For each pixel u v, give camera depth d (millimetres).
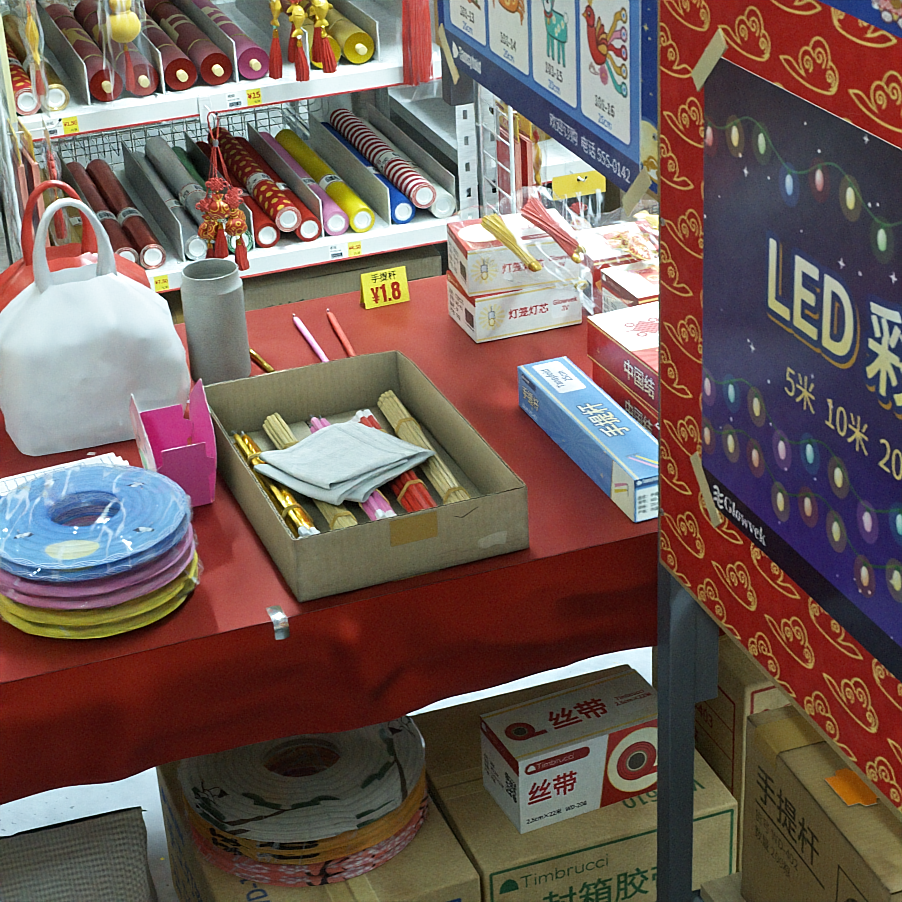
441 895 2257
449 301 2421
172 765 2486
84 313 2100
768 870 2005
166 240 3553
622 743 2370
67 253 2304
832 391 1493
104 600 1782
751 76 1514
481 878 2319
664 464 1843
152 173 3744
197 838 2316
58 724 1759
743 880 2077
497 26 2026
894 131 1335
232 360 2263
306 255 3489
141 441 2019
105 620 1783
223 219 3428
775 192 1516
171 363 2147
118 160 5353
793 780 1896
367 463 1976
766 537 1658
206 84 3351
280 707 1845
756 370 1611
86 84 3250
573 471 2050
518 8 1958
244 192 3622
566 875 2354
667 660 1952
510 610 1885
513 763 2327
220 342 2247
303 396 2163
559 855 2336
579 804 2382
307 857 2248
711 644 1962
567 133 1902
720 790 2420
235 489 2013
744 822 2043
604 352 2138
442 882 2259
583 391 2106
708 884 2113
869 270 1403
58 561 1762
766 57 1488
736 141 1561
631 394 2101
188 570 1856
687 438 1779
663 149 1701
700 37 1588
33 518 1829
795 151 1472
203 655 1796
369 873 2279
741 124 1547
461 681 1896
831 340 1478
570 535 1931
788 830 1933
